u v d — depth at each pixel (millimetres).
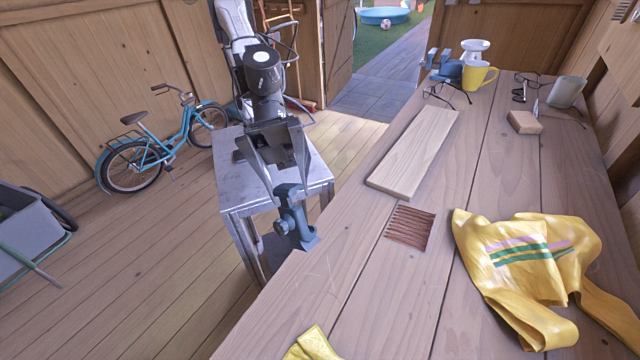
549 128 854
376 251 542
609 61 863
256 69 380
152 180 2109
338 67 3017
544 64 1729
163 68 2314
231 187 754
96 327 1286
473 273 484
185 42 2409
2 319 1341
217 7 553
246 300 1348
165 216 1825
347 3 2871
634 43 747
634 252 568
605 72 1010
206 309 1324
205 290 1400
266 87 410
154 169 2249
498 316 436
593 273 482
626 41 797
